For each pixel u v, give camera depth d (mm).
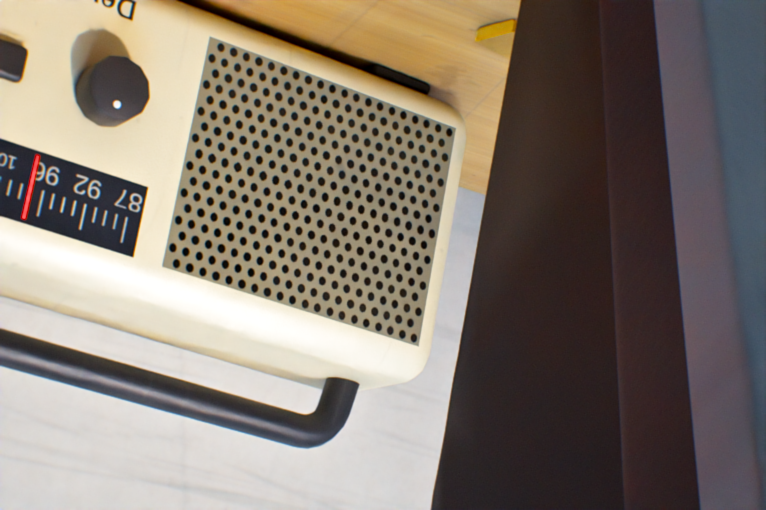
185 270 657
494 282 370
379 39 695
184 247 658
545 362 348
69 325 772
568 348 343
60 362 656
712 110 78
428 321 703
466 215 855
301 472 803
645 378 72
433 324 706
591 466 328
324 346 683
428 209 708
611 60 91
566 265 351
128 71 643
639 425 71
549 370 346
